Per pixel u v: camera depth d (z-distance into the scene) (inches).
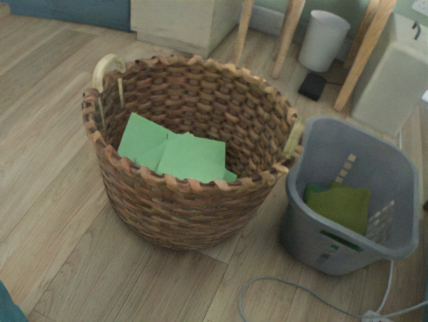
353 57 51.94
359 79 49.43
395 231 30.51
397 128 44.73
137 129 34.76
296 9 39.51
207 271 35.25
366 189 34.58
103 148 24.87
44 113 45.35
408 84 38.53
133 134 34.67
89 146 42.43
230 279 34.94
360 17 47.54
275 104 29.83
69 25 57.56
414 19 42.60
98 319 32.95
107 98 30.78
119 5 50.20
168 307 33.56
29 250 35.93
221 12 46.84
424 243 37.89
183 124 37.89
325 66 51.82
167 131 36.02
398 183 33.18
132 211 30.30
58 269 35.05
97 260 35.54
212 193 23.96
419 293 34.89
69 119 44.73
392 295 34.68
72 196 38.96
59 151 42.03
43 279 34.57
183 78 33.00
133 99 33.52
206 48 49.37
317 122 33.72
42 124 44.31
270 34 58.37
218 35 51.21
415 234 27.52
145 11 47.78
